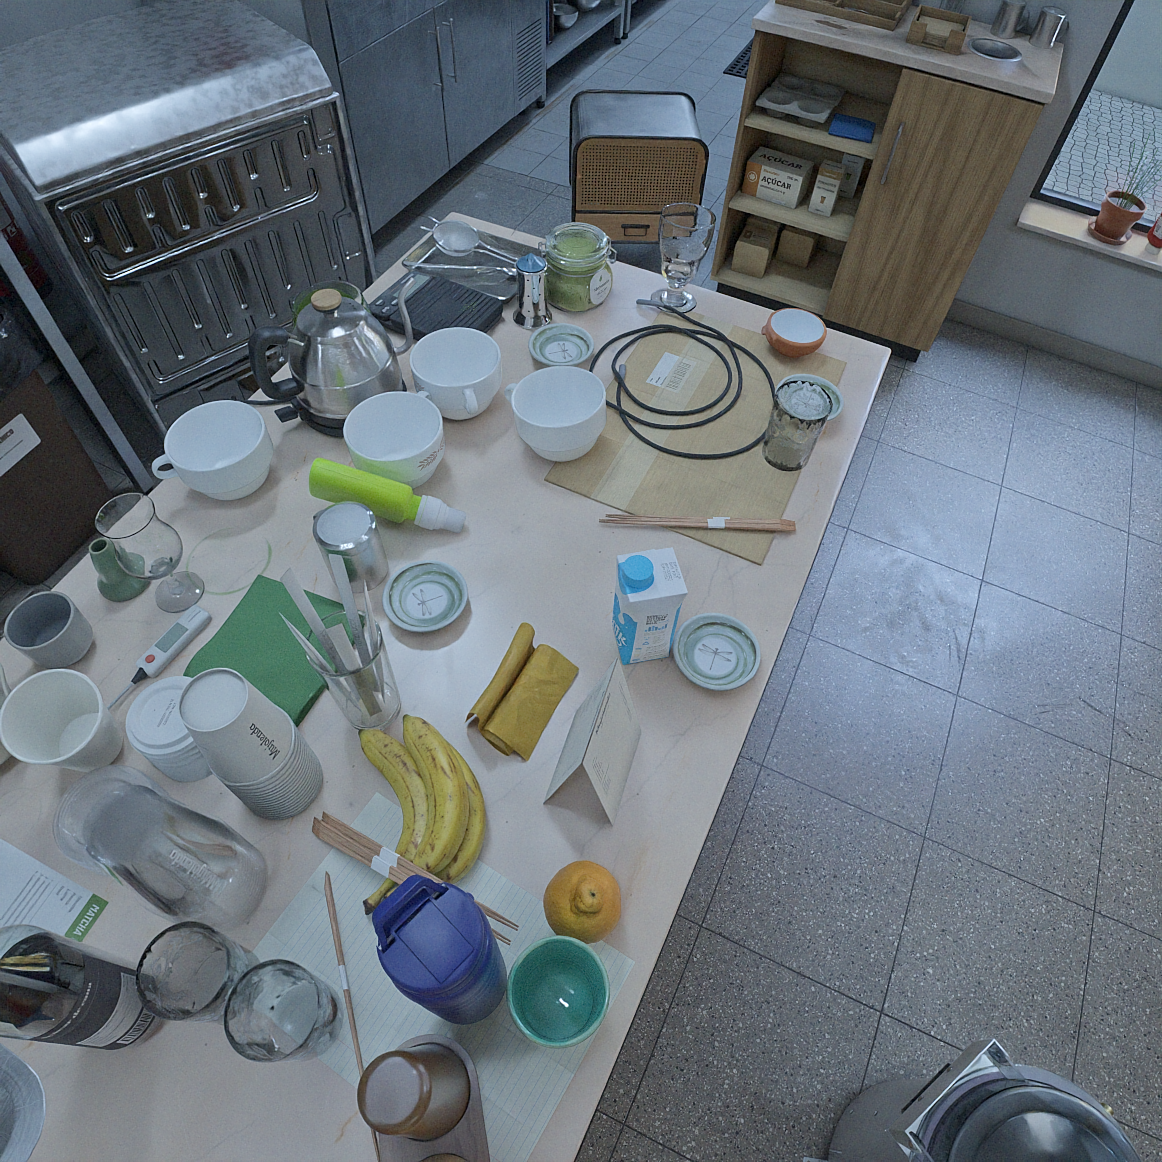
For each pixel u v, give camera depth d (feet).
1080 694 6.414
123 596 2.849
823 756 6.035
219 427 3.190
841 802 5.828
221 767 2.091
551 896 2.175
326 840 2.371
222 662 2.685
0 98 5.317
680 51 13.527
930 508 7.533
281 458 3.309
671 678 2.776
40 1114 1.943
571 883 2.158
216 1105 1.988
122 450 6.773
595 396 3.285
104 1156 1.903
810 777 5.934
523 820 2.468
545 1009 2.131
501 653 2.809
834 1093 4.734
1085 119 12.811
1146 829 5.757
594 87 12.532
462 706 2.686
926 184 7.081
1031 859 5.612
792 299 8.735
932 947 5.249
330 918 2.231
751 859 5.566
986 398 8.490
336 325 3.086
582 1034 1.847
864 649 6.599
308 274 6.999
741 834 5.668
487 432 3.435
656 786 2.547
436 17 8.684
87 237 5.521
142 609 2.858
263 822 2.430
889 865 5.567
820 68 7.843
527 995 2.126
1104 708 6.345
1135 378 8.753
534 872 2.377
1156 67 12.881
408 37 8.401
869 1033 4.935
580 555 3.070
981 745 6.126
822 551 7.183
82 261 5.622
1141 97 13.321
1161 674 6.549
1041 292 8.578
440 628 2.779
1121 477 7.886
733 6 14.954
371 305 3.804
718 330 3.823
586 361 3.728
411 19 8.347
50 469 6.281
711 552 3.101
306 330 3.073
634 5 14.762
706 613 2.846
